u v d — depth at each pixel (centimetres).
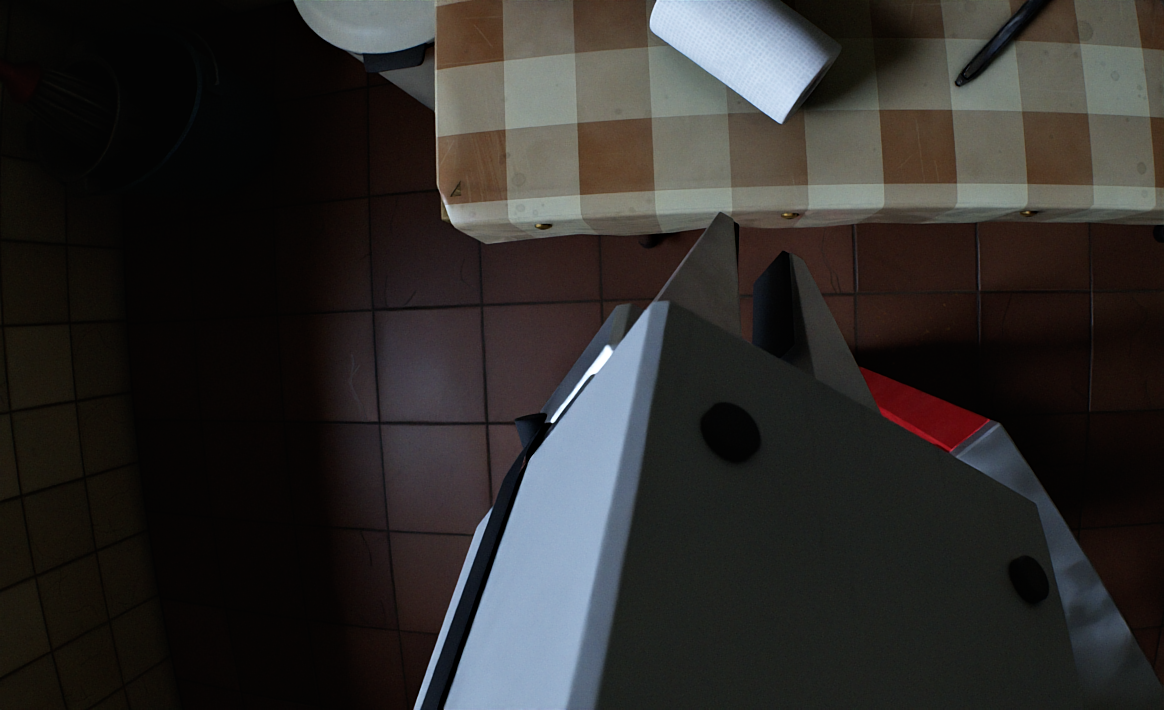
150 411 126.6
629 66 31.4
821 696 5.1
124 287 125.1
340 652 123.3
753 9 26.1
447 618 10.1
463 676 7.4
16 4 93.2
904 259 100.2
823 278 102.6
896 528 6.8
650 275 107.3
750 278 104.6
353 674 123.3
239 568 125.8
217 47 117.6
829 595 5.8
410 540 118.4
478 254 111.8
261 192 118.0
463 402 114.4
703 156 31.2
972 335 99.2
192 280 122.3
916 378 101.3
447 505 116.5
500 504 10.0
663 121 31.4
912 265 100.0
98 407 117.9
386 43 69.1
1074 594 41.3
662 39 31.0
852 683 5.3
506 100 32.6
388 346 115.9
